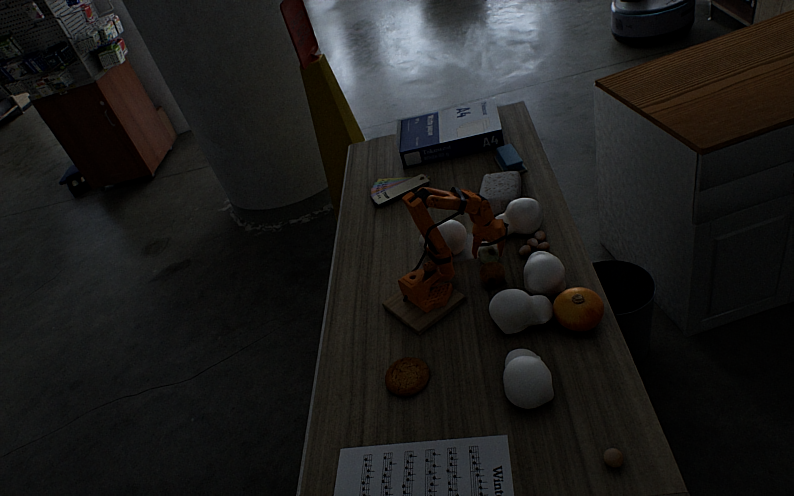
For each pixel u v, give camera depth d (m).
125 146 4.314
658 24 3.744
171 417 2.463
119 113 4.195
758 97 1.696
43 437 2.592
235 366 2.595
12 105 7.319
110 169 4.447
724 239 1.798
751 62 1.860
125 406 2.598
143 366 2.779
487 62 4.465
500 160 1.581
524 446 0.925
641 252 2.176
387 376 1.099
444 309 1.194
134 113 4.386
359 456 0.995
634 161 1.986
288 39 2.973
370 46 5.575
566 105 3.591
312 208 3.450
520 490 0.872
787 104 1.630
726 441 1.734
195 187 4.199
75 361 2.965
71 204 4.594
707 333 2.041
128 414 2.552
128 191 4.478
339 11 6.909
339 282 1.387
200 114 3.100
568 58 4.107
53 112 4.154
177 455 2.292
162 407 2.525
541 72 4.056
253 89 2.971
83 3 4.071
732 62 1.894
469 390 1.036
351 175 1.791
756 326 2.008
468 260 1.315
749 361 1.914
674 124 1.710
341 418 1.069
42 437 2.594
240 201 3.483
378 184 1.685
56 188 4.964
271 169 3.249
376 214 1.576
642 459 0.857
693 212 1.737
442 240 1.146
